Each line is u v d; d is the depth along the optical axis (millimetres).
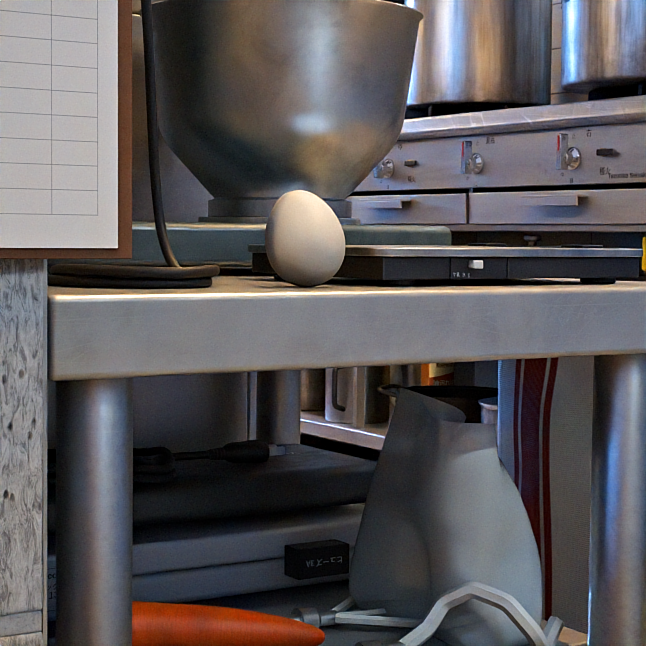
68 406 720
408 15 1085
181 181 1270
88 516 720
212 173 1093
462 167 2648
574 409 1077
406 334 788
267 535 1074
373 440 2979
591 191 2423
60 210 665
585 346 857
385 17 1060
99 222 676
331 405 3159
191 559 1042
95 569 722
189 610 912
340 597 1083
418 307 791
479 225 2678
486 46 2849
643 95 2307
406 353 788
